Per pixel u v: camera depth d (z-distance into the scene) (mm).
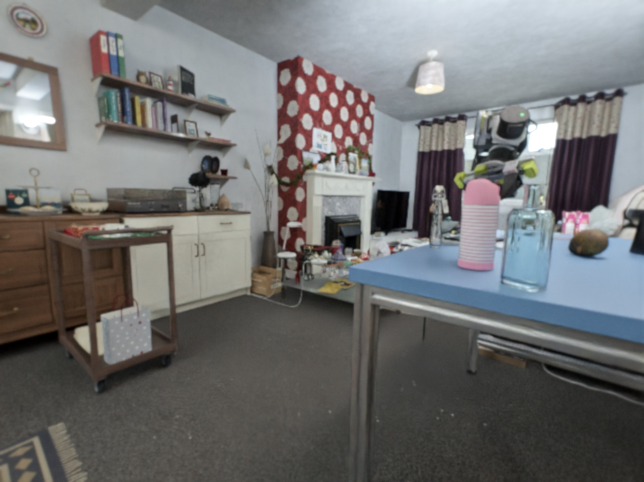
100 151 2265
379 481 1038
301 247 2924
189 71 2603
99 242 1355
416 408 1398
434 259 770
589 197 4244
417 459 1128
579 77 3748
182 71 2522
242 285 2875
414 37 2854
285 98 3402
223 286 2711
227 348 1915
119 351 1497
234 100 3068
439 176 5564
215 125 2937
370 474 740
